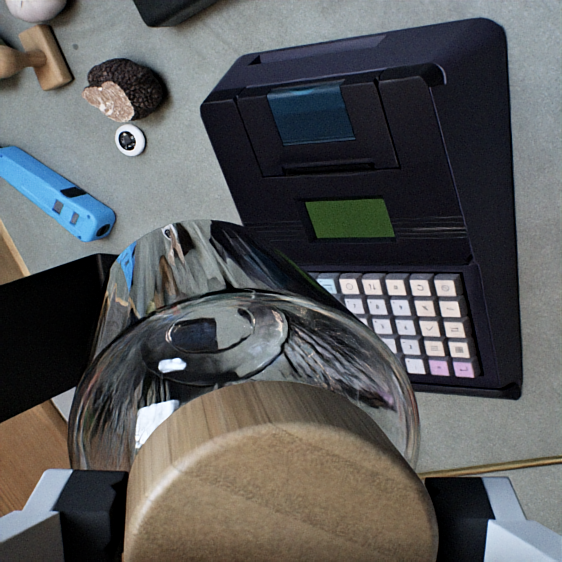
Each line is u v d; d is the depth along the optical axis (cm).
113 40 78.6
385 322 68.3
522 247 65.1
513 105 61.9
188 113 77.0
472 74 58.7
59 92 84.1
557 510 71.2
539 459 70.2
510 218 64.1
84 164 85.7
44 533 15.1
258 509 14.2
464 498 15.7
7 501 138.4
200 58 74.4
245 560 14.3
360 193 63.5
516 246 65.4
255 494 14.1
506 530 14.7
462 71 58.0
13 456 133.3
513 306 66.2
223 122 65.7
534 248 64.7
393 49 61.2
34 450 129.9
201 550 14.2
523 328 67.3
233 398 15.6
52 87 82.3
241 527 14.2
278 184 66.7
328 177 64.1
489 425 71.8
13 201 92.9
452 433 74.0
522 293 66.4
